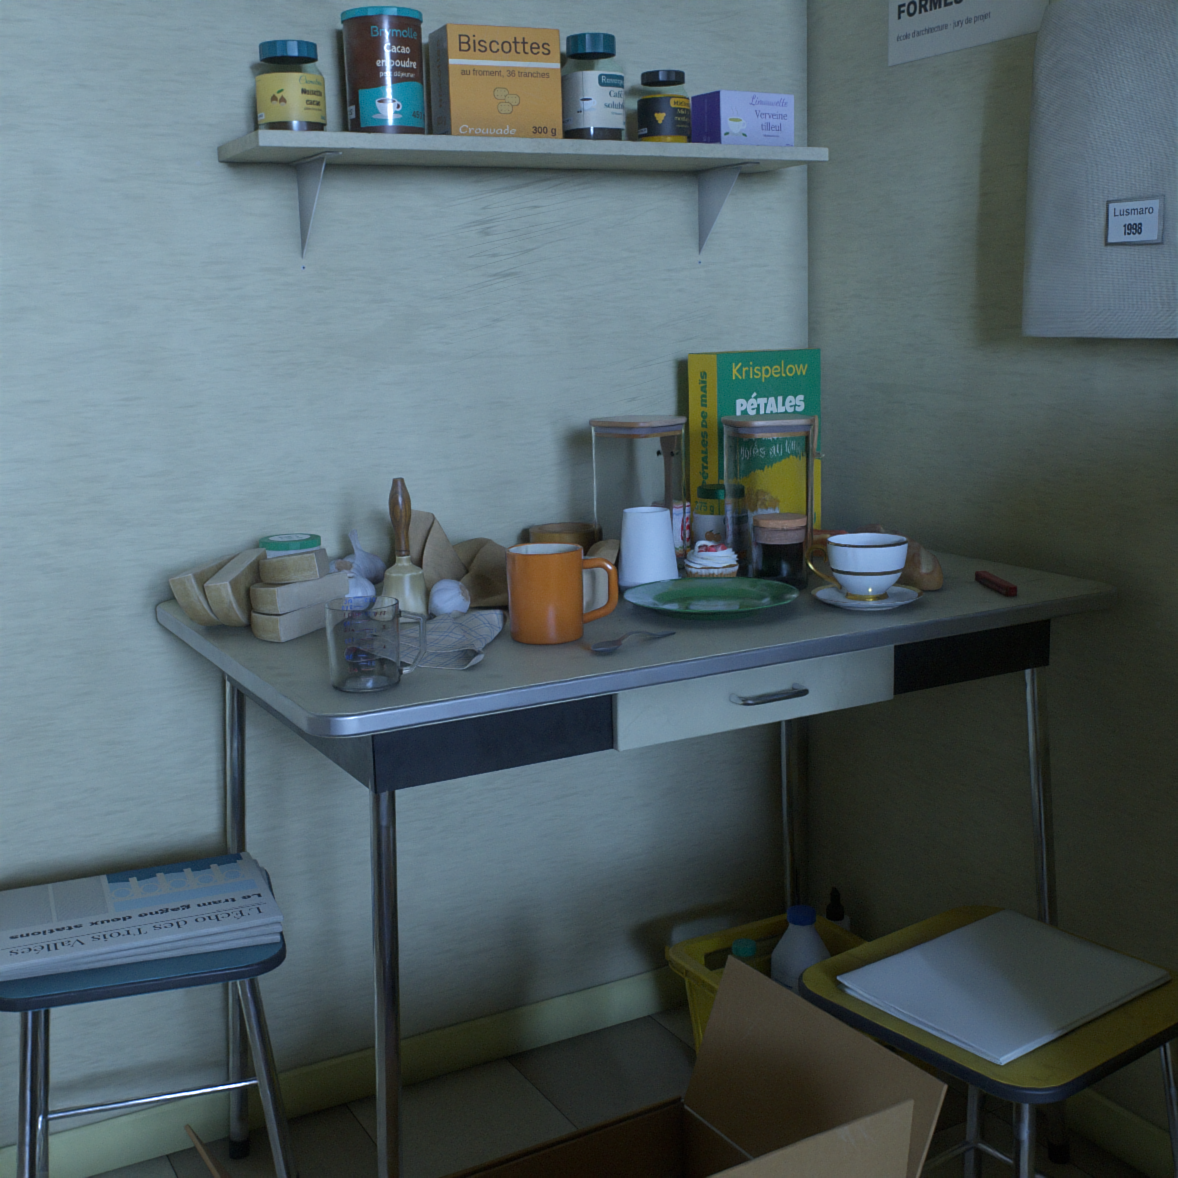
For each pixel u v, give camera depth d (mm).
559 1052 2198
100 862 1862
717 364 2034
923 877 2172
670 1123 1394
